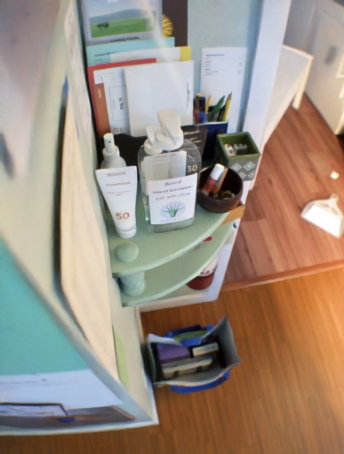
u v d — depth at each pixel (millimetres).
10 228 135
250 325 1585
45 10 199
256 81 663
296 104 2465
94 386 346
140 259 618
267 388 1421
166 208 583
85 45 549
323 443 1263
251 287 1690
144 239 640
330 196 2009
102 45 515
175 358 1331
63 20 329
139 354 1131
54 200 230
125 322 746
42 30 190
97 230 479
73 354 228
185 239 641
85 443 1284
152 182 524
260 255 1786
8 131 124
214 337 1556
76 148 339
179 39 559
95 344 299
